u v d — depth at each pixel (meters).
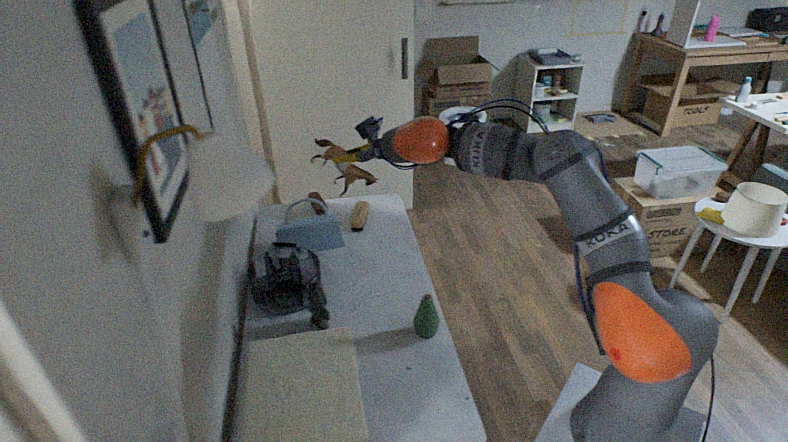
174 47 1.103
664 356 0.899
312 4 2.573
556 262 2.883
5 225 0.463
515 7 4.259
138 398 0.719
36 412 0.508
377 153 1.411
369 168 3.167
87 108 0.655
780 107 2.884
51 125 0.562
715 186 2.840
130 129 0.739
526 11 4.294
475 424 1.183
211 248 1.251
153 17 0.907
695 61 4.030
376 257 1.750
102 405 0.611
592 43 4.554
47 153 0.548
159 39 0.929
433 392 1.263
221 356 1.236
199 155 0.666
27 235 0.496
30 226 0.502
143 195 0.800
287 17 2.583
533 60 4.307
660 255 2.897
